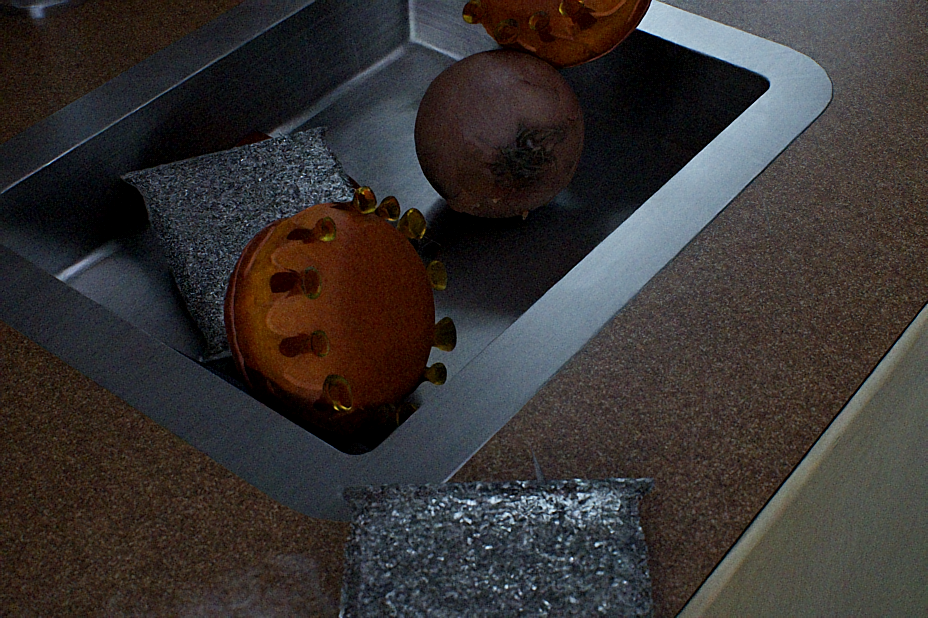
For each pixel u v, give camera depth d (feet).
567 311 1.625
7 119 1.964
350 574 1.292
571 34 1.949
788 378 1.537
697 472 1.440
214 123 2.113
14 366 1.590
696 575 1.344
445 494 1.354
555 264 1.973
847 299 1.629
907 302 1.622
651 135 2.180
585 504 1.336
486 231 2.033
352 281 1.605
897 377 1.574
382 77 2.346
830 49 2.031
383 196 2.103
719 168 1.821
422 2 2.353
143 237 2.048
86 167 1.940
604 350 1.579
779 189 1.788
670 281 1.663
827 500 1.545
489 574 1.276
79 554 1.386
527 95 1.909
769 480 1.429
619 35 1.987
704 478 1.434
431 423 1.500
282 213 1.931
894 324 1.595
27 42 2.118
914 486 2.477
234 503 1.429
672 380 1.540
